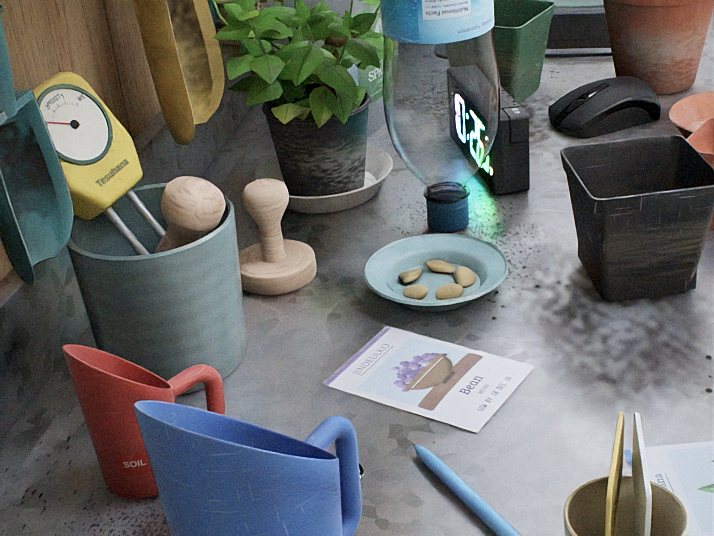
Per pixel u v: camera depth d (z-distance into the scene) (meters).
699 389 0.689
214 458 0.450
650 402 0.682
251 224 0.942
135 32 0.930
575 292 0.802
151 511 0.633
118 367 0.649
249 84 0.920
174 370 0.717
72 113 0.717
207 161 1.055
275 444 0.546
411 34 0.800
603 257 0.761
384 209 0.946
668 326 0.753
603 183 0.818
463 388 0.705
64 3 0.808
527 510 0.607
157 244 0.782
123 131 0.740
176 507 0.477
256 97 0.901
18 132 0.645
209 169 1.051
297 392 0.722
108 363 0.645
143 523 0.624
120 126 0.740
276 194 0.815
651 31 1.077
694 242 0.760
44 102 0.705
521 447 0.655
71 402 0.734
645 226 0.748
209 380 0.661
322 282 0.845
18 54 0.746
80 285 0.712
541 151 1.023
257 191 0.815
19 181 0.655
